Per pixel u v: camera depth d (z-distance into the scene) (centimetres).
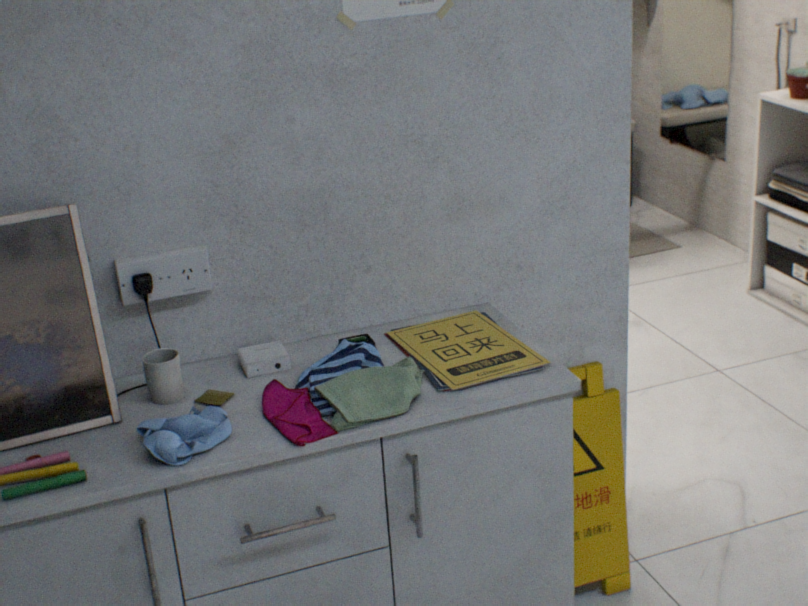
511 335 222.4
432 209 229.4
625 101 236.6
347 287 228.7
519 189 234.9
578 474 259.3
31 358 193.3
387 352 220.7
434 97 221.2
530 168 234.2
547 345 251.0
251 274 220.4
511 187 234.1
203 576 192.1
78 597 185.1
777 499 304.3
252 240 218.1
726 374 374.5
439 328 227.7
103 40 195.9
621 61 233.1
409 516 203.0
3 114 194.3
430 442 199.1
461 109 224.1
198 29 200.9
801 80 389.8
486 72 223.3
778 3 429.9
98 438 195.2
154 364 202.4
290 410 198.7
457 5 216.4
